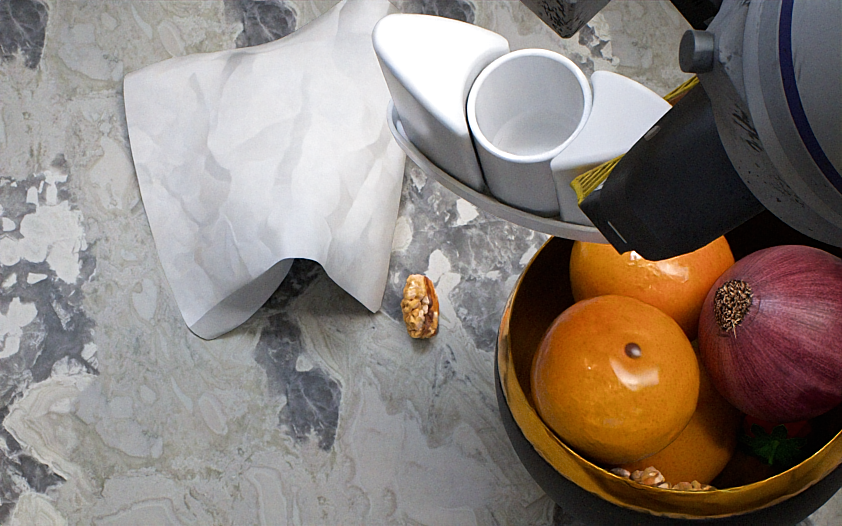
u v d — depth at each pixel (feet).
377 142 3.295
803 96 1.659
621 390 2.854
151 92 3.402
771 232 3.181
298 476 3.348
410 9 3.494
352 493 3.345
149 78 3.408
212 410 3.364
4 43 3.467
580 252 3.051
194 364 3.377
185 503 3.336
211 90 3.357
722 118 1.819
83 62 3.465
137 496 3.337
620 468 3.087
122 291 3.396
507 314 3.046
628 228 2.096
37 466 3.342
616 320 2.886
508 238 3.427
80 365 3.373
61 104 3.451
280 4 3.491
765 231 3.187
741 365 2.876
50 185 3.426
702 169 2.005
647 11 3.503
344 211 3.229
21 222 3.413
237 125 3.309
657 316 2.912
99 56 3.467
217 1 3.489
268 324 3.392
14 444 3.347
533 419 2.957
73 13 3.480
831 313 2.838
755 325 2.850
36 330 3.381
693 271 2.985
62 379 3.368
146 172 3.408
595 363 2.861
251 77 3.330
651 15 3.502
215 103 3.349
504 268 3.418
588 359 2.864
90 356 3.376
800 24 1.648
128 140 3.442
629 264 2.986
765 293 2.854
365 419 3.367
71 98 3.453
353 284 3.293
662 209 2.045
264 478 3.346
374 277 3.330
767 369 2.857
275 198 3.209
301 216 3.182
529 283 3.184
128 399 3.364
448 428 3.368
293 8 3.490
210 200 3.305
